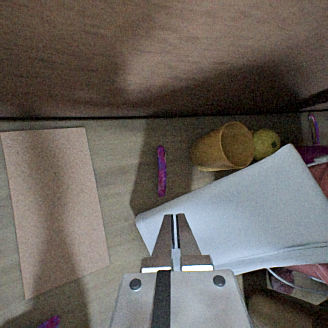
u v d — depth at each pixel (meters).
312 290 0.365
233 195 0.284
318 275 0.311
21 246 0.293
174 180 0.420
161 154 0.396
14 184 0.299
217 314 0.105
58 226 0.315
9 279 0.287
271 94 0.441
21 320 0.289
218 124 0.496
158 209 0.335
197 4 0.172
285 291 0.491
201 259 0.142
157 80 0.281
